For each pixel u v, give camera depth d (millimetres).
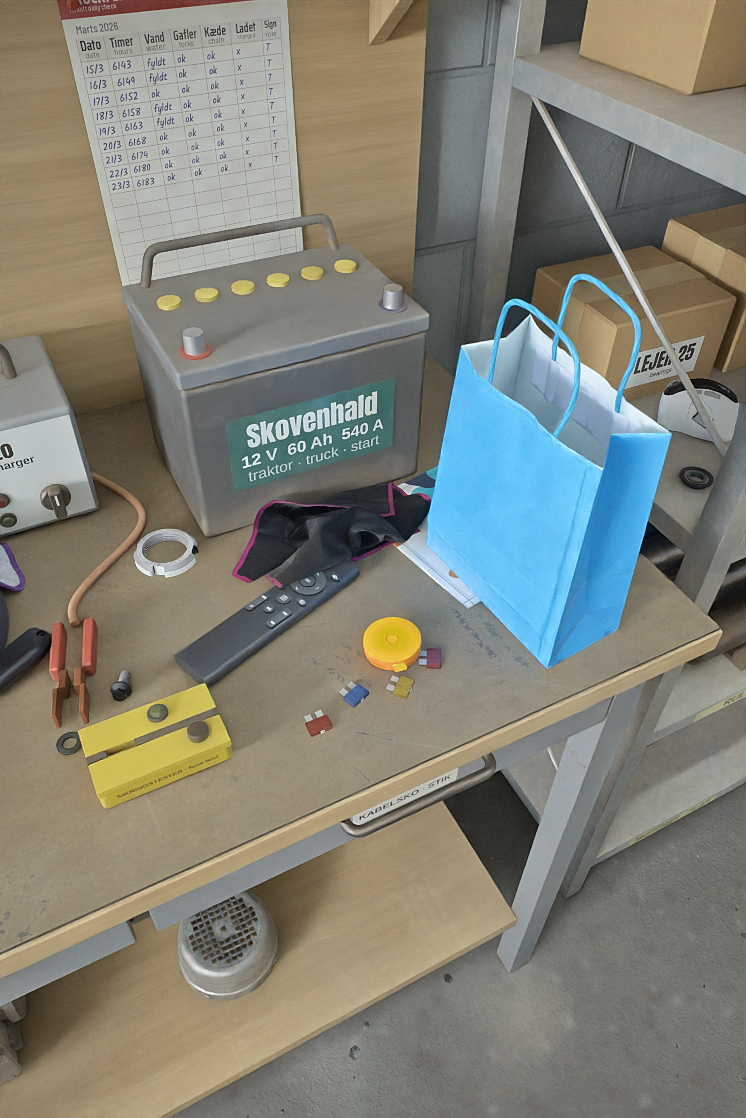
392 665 677
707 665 1208
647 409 1046
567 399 656
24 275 819
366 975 1187
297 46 800
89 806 594
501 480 643
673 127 734
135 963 1193
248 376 700
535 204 1077
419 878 1292
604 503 606
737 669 1204
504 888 1471
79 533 802
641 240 1207
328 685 676
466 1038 1297
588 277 580
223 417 713
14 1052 1066
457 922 1244
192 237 762
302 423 757
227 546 792
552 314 1059
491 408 611
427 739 640
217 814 591
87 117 755
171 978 1179
